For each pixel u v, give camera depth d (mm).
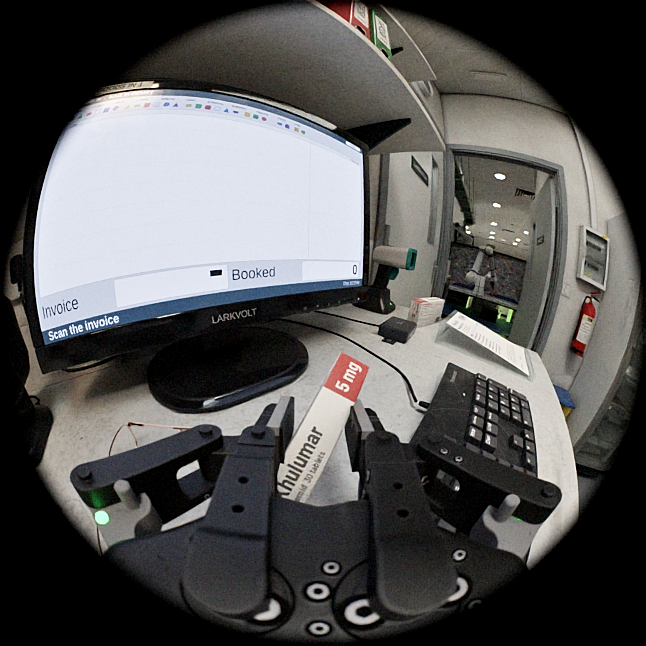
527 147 654
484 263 3411
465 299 4018
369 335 399
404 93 204
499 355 298
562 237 731
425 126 301
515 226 4247
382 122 329
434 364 306
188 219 154
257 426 68
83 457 67
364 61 136
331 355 316
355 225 313
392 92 210
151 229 132
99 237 96
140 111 67
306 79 197
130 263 126
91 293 102
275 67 155
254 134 165
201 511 85
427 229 1135
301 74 181
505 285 3187
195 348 258
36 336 52
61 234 62
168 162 119
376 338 388
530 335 1204
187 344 269
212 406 178
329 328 416
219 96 115
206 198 160
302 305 273
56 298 71
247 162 174
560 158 451
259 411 194
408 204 849
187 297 173
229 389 201
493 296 2731
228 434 159
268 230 217
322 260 282
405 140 397
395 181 710
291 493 66
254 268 217
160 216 134
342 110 305
